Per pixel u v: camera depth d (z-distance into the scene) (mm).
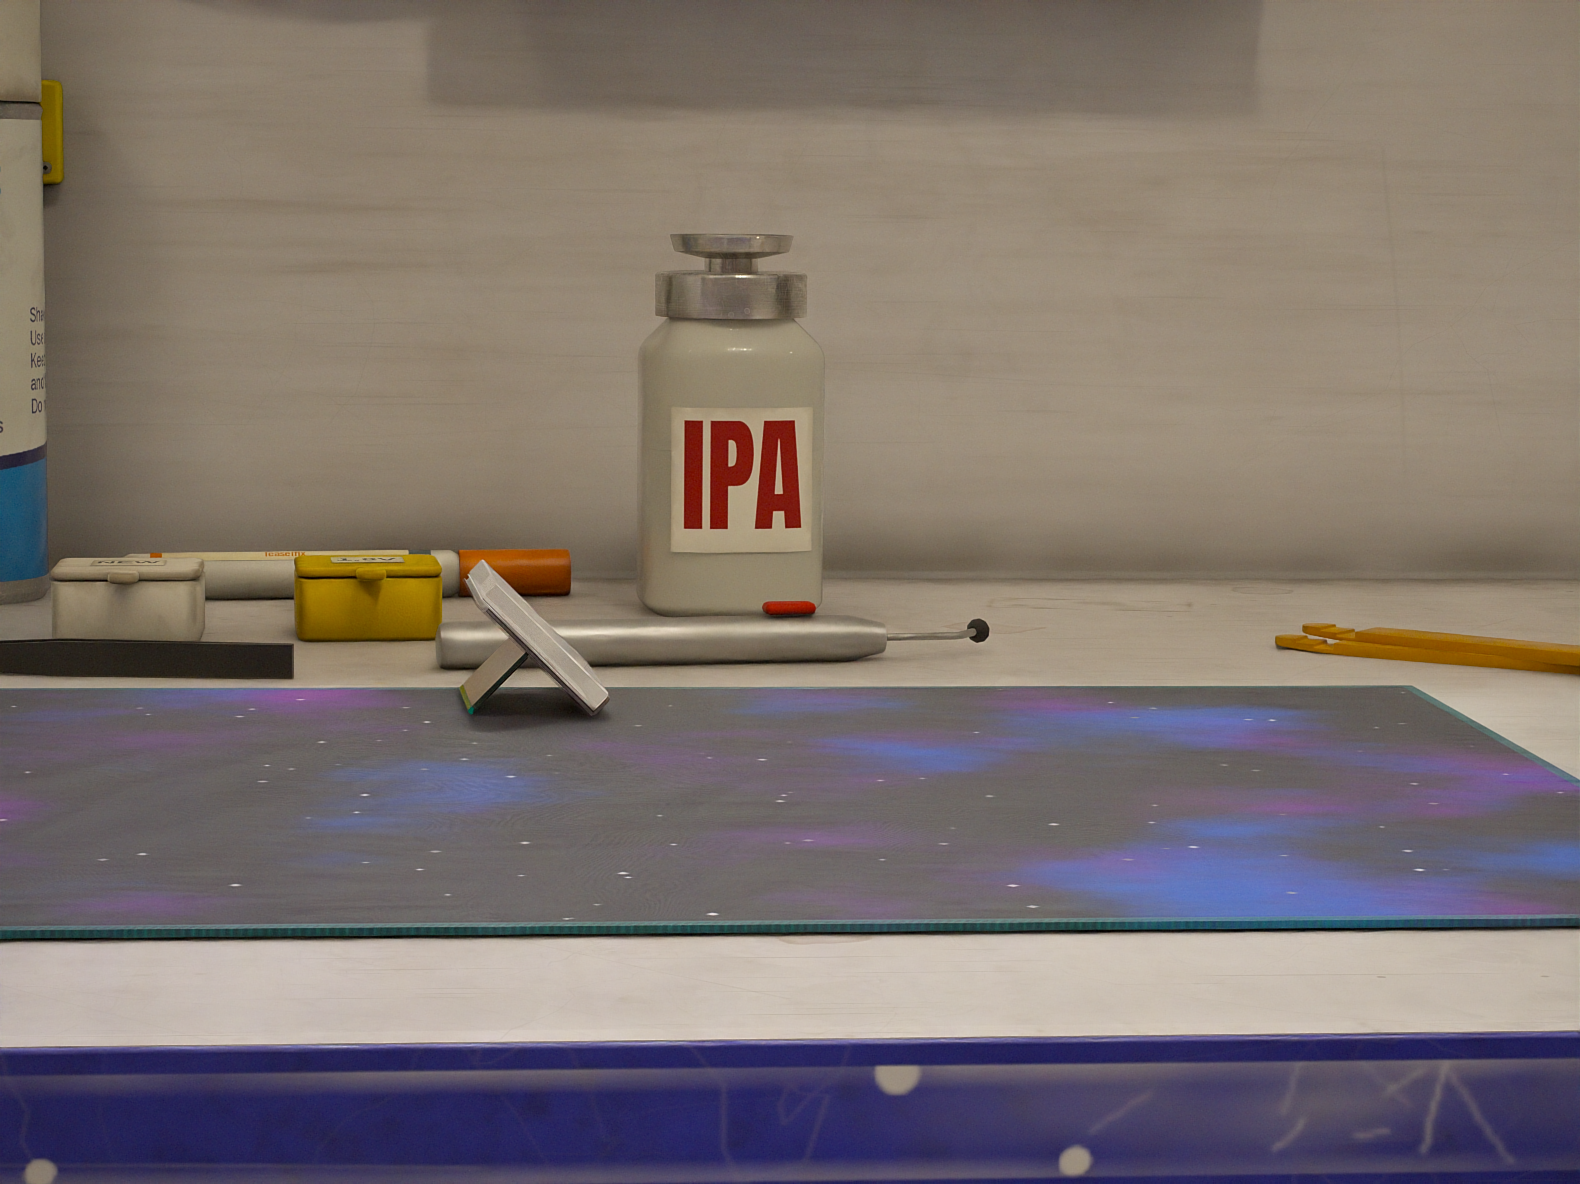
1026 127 1103
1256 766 752
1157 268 1112
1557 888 624
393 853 646
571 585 1088
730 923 588
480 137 1089
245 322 1090
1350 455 1124
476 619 1003
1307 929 598
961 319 1109
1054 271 1109
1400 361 1122
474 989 547
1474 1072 526
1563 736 810
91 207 1082
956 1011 536
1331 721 815
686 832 669
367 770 735
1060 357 1113
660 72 1091
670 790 715
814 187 1100
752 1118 517
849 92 1097
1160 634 985
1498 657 923
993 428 1114
